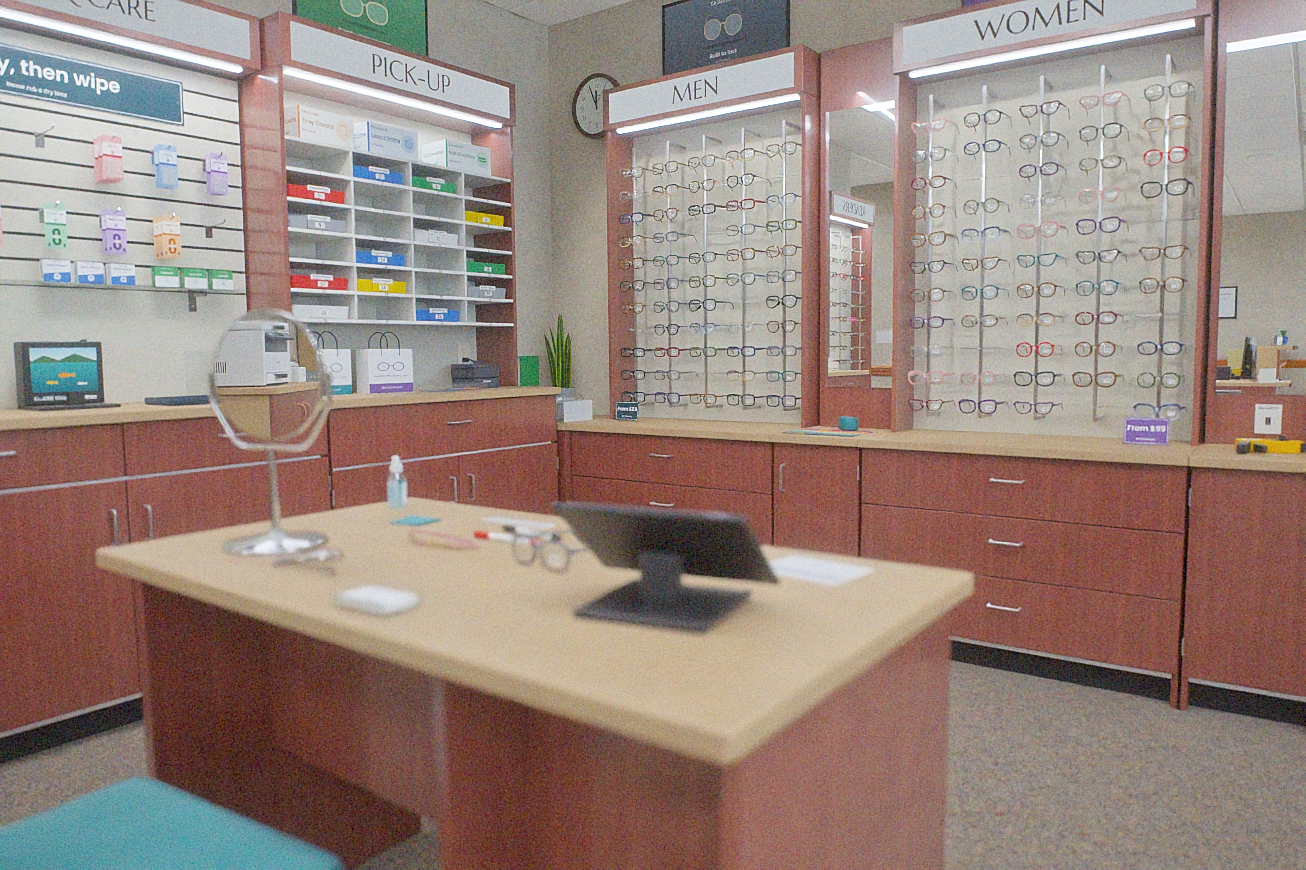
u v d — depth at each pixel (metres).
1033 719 2.578
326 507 3.021
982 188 3.137
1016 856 1.877
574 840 1.119
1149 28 2.762
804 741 0.905
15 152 2.646
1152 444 2.794
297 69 3.097
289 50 3.057
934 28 3.125
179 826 1.105
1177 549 2.582
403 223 3.564
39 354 2.597
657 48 4.105
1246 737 2.426
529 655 0.947
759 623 1.050
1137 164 2.959
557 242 4.557
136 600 1.515
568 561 1.287
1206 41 2.664
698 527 1.039
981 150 3.172
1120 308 3.025
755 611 1.099
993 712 2.634
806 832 0.919
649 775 1.038
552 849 1.144
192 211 3.083
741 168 3.855
